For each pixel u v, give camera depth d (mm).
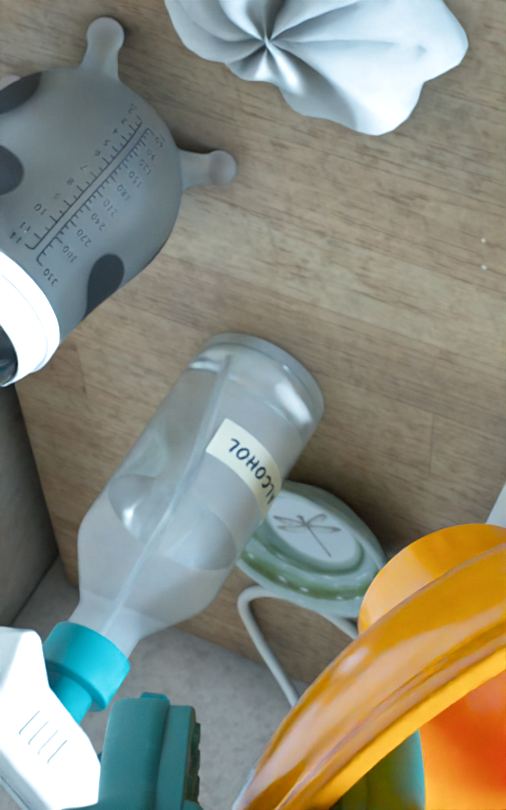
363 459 682
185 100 563
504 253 545
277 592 760
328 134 542
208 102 559
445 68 480
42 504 898
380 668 189
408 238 563
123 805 175
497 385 601
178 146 584
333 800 176
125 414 748
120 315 687
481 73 490
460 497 669
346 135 538
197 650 897
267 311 635
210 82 550
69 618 914
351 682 192
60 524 871
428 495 679
